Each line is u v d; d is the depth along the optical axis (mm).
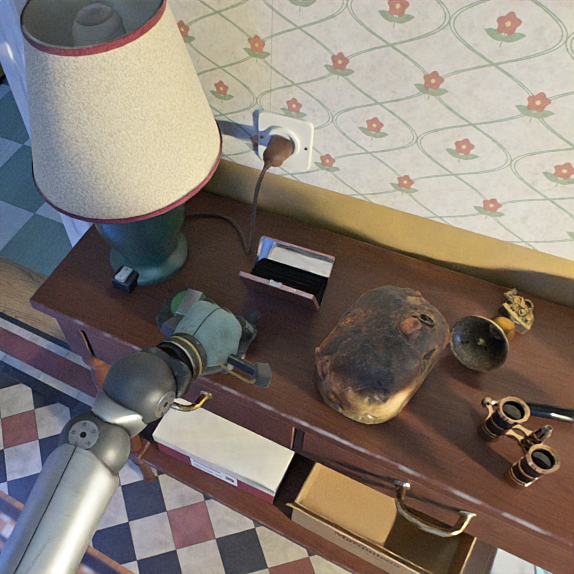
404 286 834
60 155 662
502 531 737
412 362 673
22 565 522
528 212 720
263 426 872
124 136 630
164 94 622
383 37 647
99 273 925
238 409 871
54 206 722
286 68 739
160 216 787
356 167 801
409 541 1249
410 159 748
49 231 2159
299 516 1255
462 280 826
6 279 2063
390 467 716
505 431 676
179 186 690
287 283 825
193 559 1494
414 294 728
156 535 1538
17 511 1619
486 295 808
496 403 704
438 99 669
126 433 603
